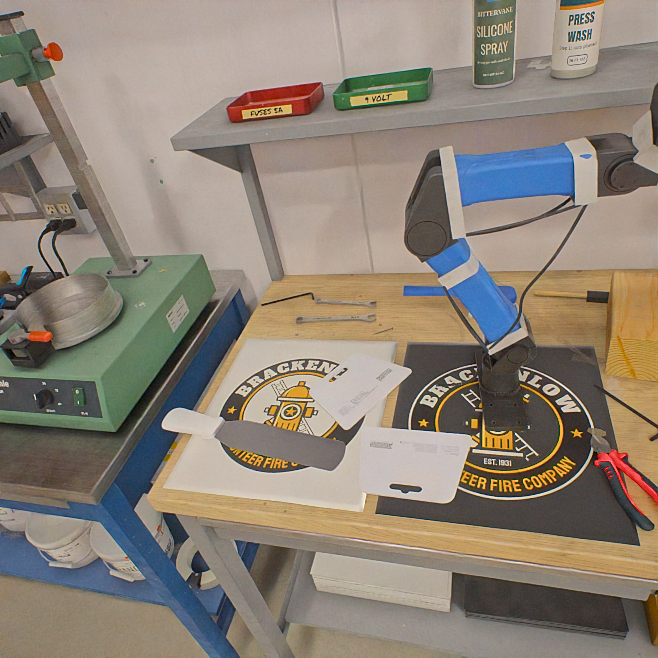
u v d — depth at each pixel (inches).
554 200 42.94
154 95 45.39
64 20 43.06
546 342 39.18
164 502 33.83
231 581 41.53
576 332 39.48
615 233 43.50
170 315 43.72
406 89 31.94
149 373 41.12
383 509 30.31
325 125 32.79
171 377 42.70
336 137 43.92
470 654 47.64
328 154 45.05
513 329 31.25
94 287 44.33
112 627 63.36
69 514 39.88
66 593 68.03
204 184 49.98
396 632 50.17
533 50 36.54
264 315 48.73
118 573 58.03
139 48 43.06
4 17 35.07
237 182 48.97
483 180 26.01
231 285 52.77
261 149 46.25
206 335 47.99
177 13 40.60
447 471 31.42
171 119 46.46
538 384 35.92
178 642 60.58
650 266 44.61
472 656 47.73
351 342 43.23
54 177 53.74
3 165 45.18
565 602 48.17
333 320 45.93
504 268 48.08
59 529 58.67
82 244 58.88
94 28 42.89
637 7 33.66
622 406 33.24
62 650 62.18
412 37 37.80
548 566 28.06
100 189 43.78
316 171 46.34
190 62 42.80
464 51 37.59
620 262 45.03
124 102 46.49
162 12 40.81
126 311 42.51
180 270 46.67
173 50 42.50
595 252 44.99
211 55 42.04
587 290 42.47
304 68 40.97
